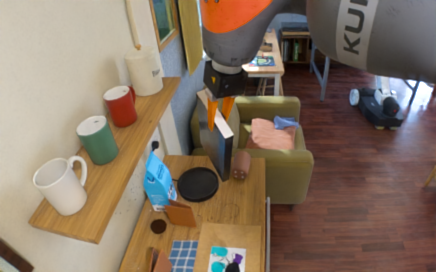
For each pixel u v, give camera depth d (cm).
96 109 70.3
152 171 82.1
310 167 147.3
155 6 107.8
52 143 52.7
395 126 237.9
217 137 53.4
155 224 88.7
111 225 77.0
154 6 106.7
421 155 209.0
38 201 47.5
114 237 78.3
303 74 366.4
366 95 273.1
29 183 45.3
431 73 19.0
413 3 15.4
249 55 37.8
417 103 279.9
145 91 80.8
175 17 133.2
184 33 139.5
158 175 84.1
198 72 197.9
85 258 62.1
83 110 64.3
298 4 35.3
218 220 90.0
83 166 49.4
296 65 394.5
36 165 47.6
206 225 88.4
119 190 50.3
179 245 82.6
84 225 43.1
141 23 92.3
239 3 30.2
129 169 54.9
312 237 163.7
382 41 18.4
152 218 92.8
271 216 182.3
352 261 144.3
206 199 97.5
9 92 40.3
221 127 50.0
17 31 40.7
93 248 66.3
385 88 247.1
